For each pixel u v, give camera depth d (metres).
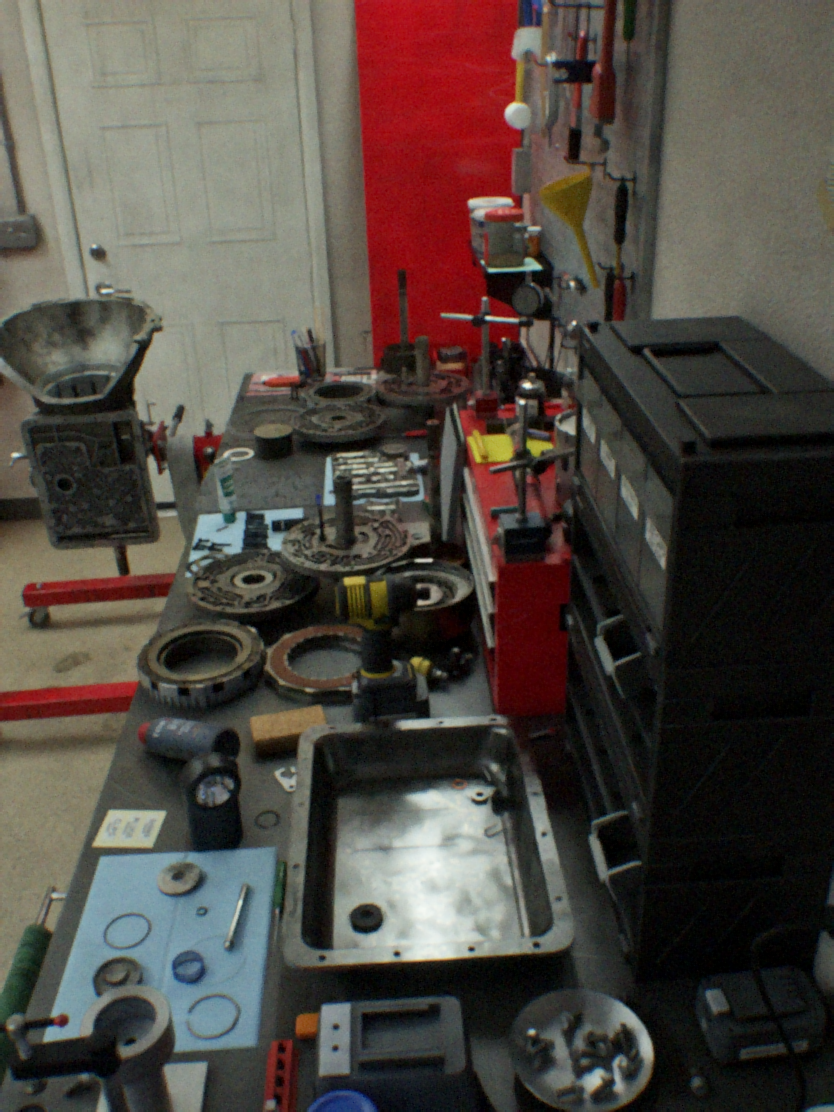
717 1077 1.029
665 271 1.591
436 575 1.827
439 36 2.847
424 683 1.584
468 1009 1.112
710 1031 1.045
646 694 1.084
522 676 1.550
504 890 1.262
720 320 1.223
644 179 1.613
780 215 1.130
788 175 1.102
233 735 1.443
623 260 1.780
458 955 1.100
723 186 1.308
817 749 1.001
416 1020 1.015
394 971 1.161
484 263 2.510
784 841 1.053
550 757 1.492
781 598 0.922
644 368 1.092
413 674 1.558
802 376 1.023
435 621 1.703
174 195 3.874
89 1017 0.946
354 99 3.755
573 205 1.869
